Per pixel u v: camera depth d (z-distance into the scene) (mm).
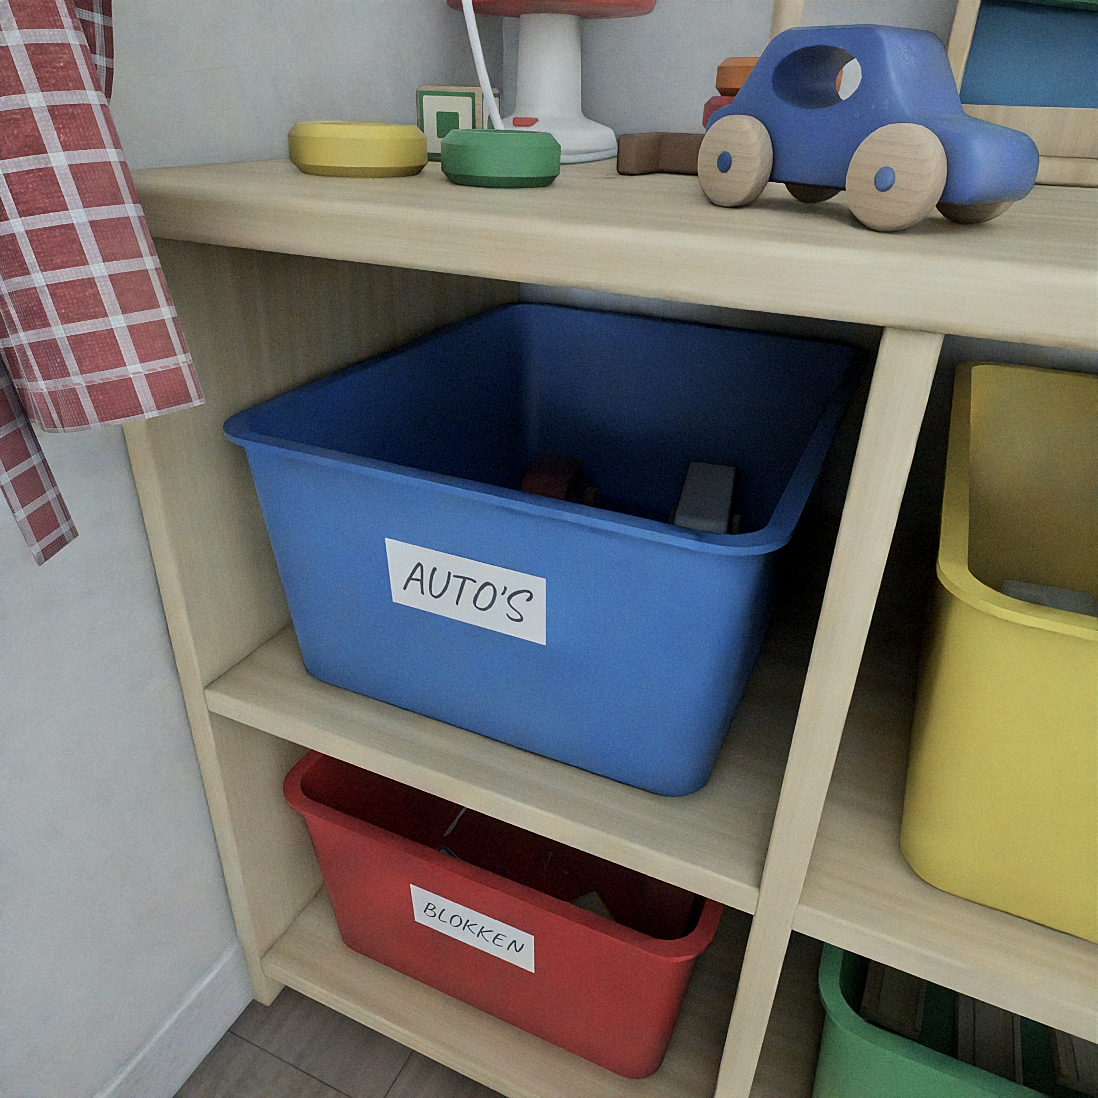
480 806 447
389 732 478
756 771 459
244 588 523
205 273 440
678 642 380
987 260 239
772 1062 576
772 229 282
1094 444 581
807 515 606
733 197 328
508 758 463
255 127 477
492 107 458
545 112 587
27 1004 468
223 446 480
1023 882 366
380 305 587
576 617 399
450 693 466
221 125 455
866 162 280
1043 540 617
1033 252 254
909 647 569
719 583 357
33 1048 479
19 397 313
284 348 508
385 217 309
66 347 268
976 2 485
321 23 506
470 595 421
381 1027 598
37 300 263
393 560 432
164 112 421
